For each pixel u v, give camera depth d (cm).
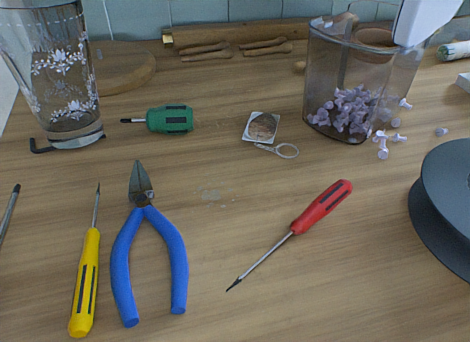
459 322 25.0
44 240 28.9
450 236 29.1
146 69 48.3
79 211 31.3
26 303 25.0
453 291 26.7
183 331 23.9
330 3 64.0
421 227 30.6
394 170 36.8
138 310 24.8
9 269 26.9
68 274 26.7
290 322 24.6
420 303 25.9
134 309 23.8
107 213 31.3
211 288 26.2
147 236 29.5
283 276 27.2
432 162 31.9
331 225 31.1
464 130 42.7
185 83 48.9
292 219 31.4
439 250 28.9
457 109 46.2
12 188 33.1
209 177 35.1
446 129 41.7
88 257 26.4
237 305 25.3
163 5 56.5
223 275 27.1
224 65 53.4
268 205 32.6
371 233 30.6
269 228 30.6
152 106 44.3
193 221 30.9
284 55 56.7
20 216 30.7
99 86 44.6
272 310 25.2
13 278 26.4
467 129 42.9
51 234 29.4
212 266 27.6
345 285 26.8
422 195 33.0
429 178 30.3
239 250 28.8
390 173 36.4
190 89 47.8
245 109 44.6
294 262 28.1
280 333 24.0
